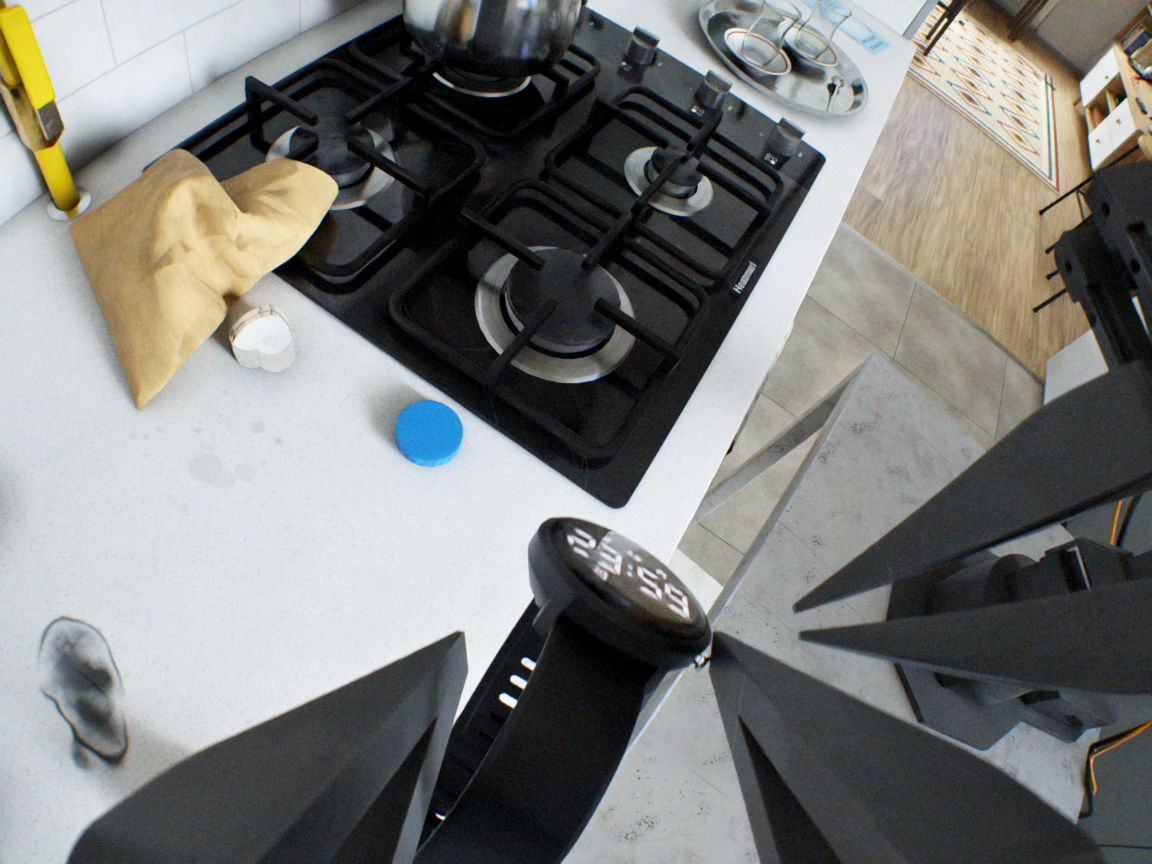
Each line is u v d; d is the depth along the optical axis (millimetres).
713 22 895
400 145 607
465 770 157
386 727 85
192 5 501
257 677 386
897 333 2085
